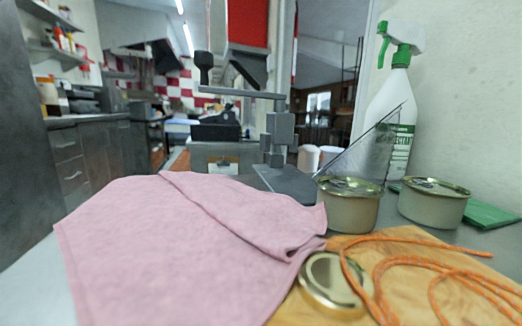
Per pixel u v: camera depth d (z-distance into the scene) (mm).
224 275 152
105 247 175
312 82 6561
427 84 417
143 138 3065
